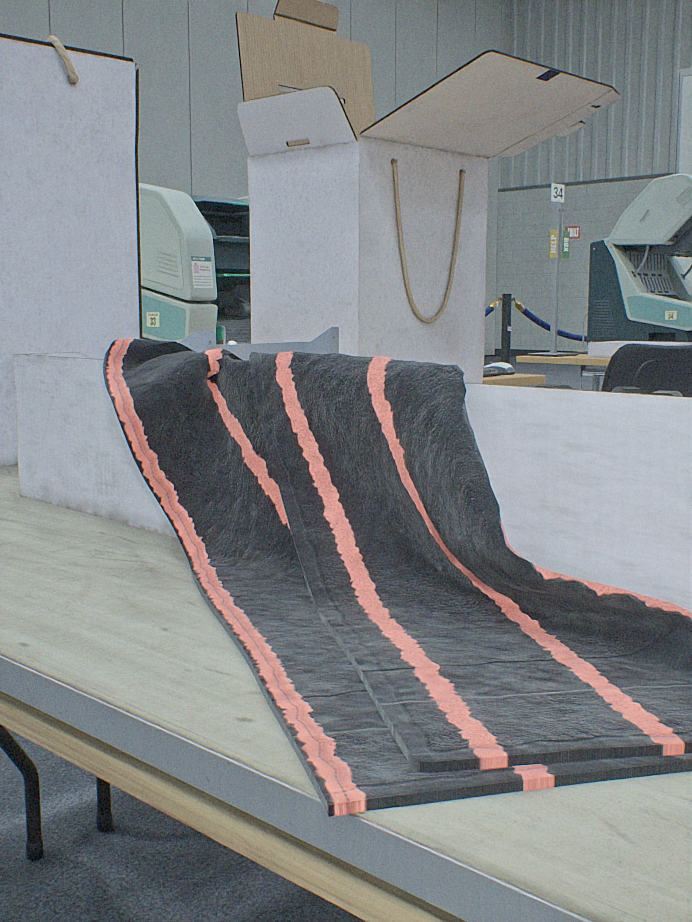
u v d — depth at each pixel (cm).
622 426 47.9
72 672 46.5
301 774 36.4
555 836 32.1
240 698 43.5
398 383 55.8
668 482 46.5
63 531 76.0
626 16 1832.1
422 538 55.6
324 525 58.6
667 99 1796.7
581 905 28.4
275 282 178.5
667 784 35.6
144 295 256.2
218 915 162.7
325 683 44.0
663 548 47.0
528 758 36.1
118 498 79.0
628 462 47.8
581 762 36.4
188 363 67.2
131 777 47.1
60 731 51.1
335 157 166.5
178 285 246.5
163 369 67.8
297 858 39.8
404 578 55.5
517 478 52.4
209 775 38.9
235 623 52.4
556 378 1422.1
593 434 49.0
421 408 54.0
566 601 48.3
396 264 172.0
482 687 42.5
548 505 51.2
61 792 204.0
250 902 166.3
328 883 38.7
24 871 175.4
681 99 711.6
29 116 105.5
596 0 1867.4
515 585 48.8
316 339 128.2
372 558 56.8
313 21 191.6
